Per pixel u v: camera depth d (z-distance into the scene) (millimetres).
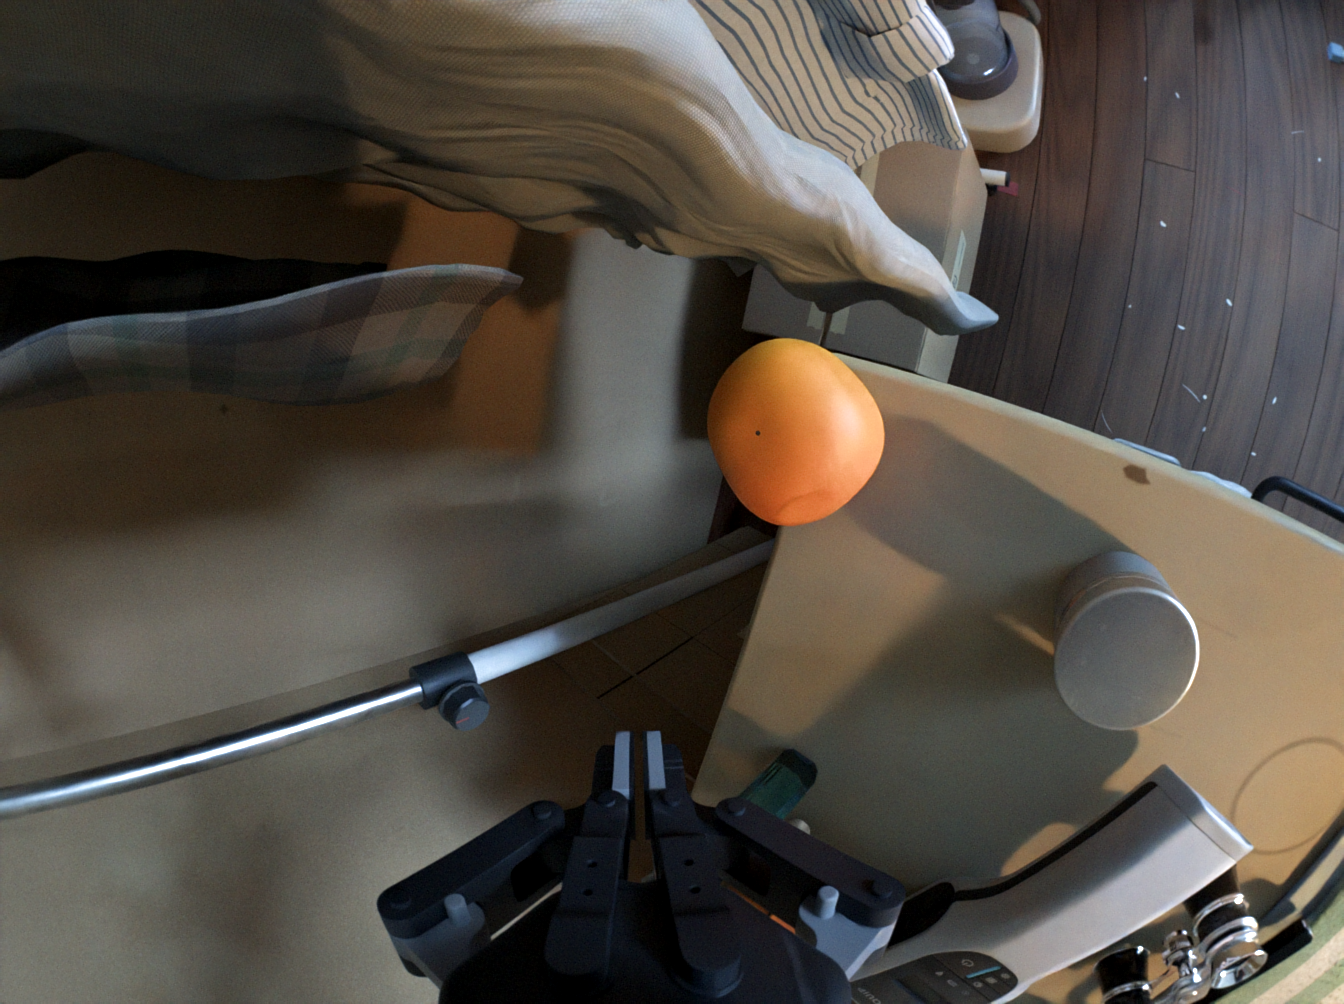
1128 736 141
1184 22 375
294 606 513
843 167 190
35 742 240
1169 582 132
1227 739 110
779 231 221
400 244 477
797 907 99
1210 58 370
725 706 286
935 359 671
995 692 182
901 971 156
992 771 182
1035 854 165
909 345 604
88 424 276
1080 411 706
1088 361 684
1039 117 610
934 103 230
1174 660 100
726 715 285
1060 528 161
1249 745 102
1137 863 95
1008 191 688
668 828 117
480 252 555
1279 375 440
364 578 583
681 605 894
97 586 310
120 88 52
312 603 533
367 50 78
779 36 196
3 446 203
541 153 150
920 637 205
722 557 1063
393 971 270
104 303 112
